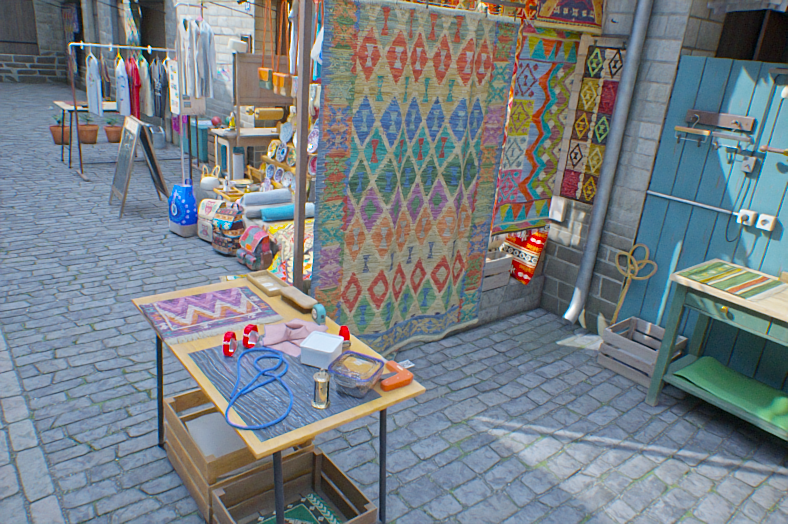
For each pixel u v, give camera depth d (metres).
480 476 2.600
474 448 2.772
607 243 3.880
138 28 10.481
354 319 3.202
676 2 3.304
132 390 2.980
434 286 3.513
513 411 3.088
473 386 3.300
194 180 7.169
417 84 2.947
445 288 3.540
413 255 3.340
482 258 3.731
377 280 3.172
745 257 3.237
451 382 3.313
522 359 3.626
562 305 4.246
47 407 2.798
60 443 2.564
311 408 1.724
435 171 3.238
